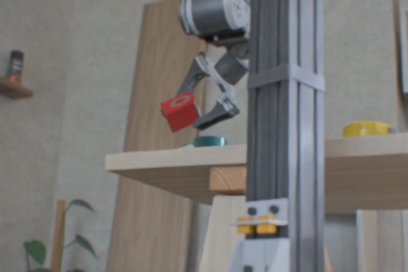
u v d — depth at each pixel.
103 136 2.927
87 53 3.105
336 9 2.507
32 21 2.900
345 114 2.382
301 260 0.540
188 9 0.780
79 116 3.029
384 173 0.889
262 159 0.576
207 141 1.177
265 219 0.531
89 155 2.940
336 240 2.224
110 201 2.816
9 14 2.749
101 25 3.105
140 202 2.550
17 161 2.743
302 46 0.592
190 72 1.076
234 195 0.928
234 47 0.888
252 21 0.626
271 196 0.558
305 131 0.574
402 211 2.230
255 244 0.554
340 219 2.236
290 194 0.542
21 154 2.771
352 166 0.847
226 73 0.997
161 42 2.824
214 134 2.639
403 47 2.374
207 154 0.881
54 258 2.614
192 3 0.778
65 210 2.670
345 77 2.418
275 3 0.603
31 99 2.860
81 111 3.031
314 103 0.603
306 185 0.563
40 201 2.879
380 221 2.222
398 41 2.596
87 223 2.848
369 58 2.390
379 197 1.130
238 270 0.556
